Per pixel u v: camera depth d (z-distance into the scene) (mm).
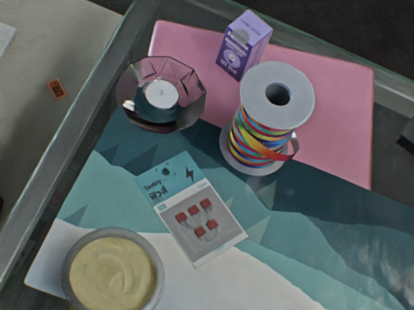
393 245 865
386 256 858
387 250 861
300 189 876
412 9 2321
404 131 914
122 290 746
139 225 822
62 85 1104
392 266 853
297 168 888
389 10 2301
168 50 931
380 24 2269
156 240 818
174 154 868
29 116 1072
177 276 804
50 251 792
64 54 1128
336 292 827
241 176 871
